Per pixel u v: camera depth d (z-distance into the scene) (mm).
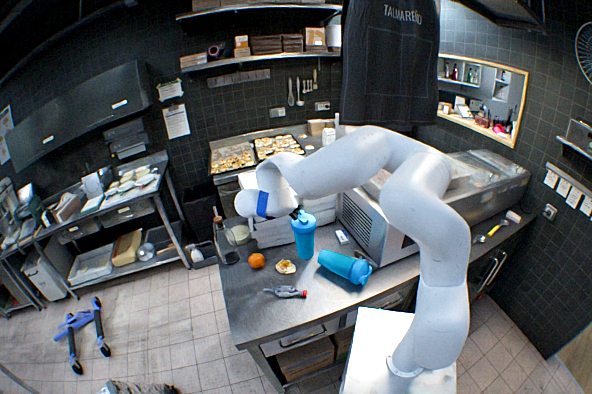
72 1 585
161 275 2047
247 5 1249
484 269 1130
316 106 2333
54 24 614
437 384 546
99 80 1090
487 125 1456
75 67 1061
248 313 779
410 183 290
